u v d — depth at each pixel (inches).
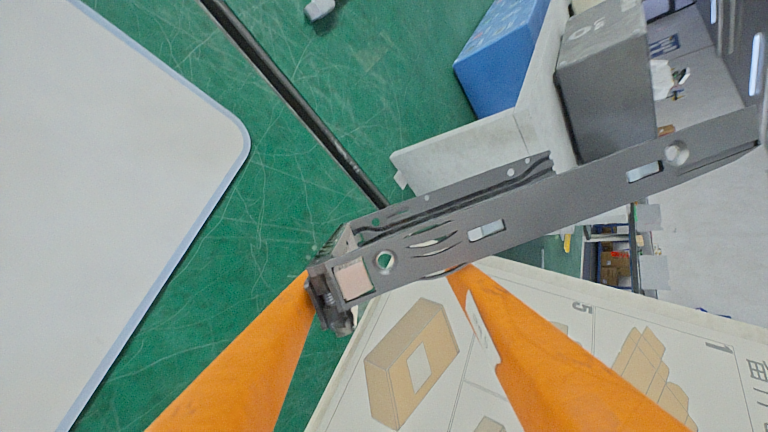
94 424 5.89
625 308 9.18
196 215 7.45
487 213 3.45
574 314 9.34
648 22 428.33
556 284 10.10
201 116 7.74
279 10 9.84
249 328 2.79
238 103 8.56
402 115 14.29
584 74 10.71
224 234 7.96
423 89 15.87
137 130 6.74
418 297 10.71
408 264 3.46
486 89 18.22
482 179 7.54
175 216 7.12
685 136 3.49
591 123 11.92
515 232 3.50
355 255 3.41
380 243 3.41
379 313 10.59
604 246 224.42
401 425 8.28
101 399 5.99
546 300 9.79
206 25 8.12
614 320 9.02
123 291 6.32
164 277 6.86
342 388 9.19
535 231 3.52
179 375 6.96
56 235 5.69
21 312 5.30
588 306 9.42
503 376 2.43
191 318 7.24
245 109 8.70
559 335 2.24
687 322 8.64
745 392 7.39
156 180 6.92
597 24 11.50
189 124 7.52
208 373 2.20
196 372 7.21
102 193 6.22
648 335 8.59
